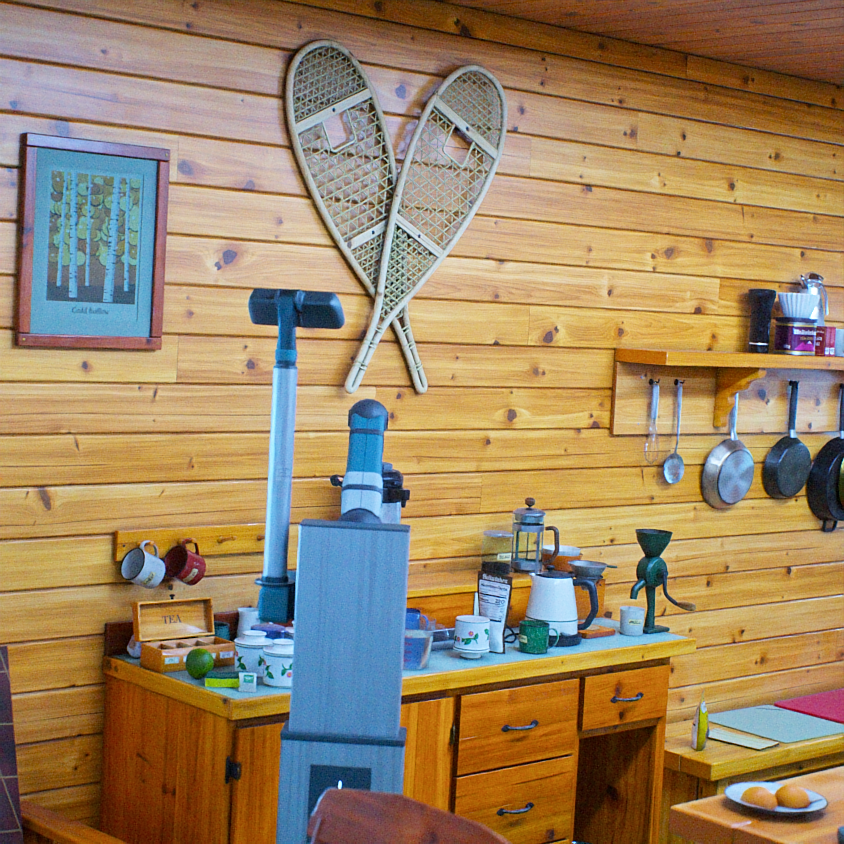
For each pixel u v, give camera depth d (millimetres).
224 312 4690
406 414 5156
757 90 6083
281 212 4786
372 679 3775
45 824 4070
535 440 5528
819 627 6647
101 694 4538
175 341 4594
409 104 5057
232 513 4766
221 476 4731
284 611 3800
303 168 4794
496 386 5394
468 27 5159
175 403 4611
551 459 5585
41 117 4279
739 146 6074
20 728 4388
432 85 5109
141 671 4390
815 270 6429
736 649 6316
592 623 5382
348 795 2819
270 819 4222
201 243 4621
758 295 6068
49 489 4383
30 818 4116
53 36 4279
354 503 3952
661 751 5221
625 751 5313
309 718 3786
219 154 4634
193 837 4245
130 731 4452
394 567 3757
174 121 4531
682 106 5855
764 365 5910
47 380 4353
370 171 4960
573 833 5476
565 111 5486
